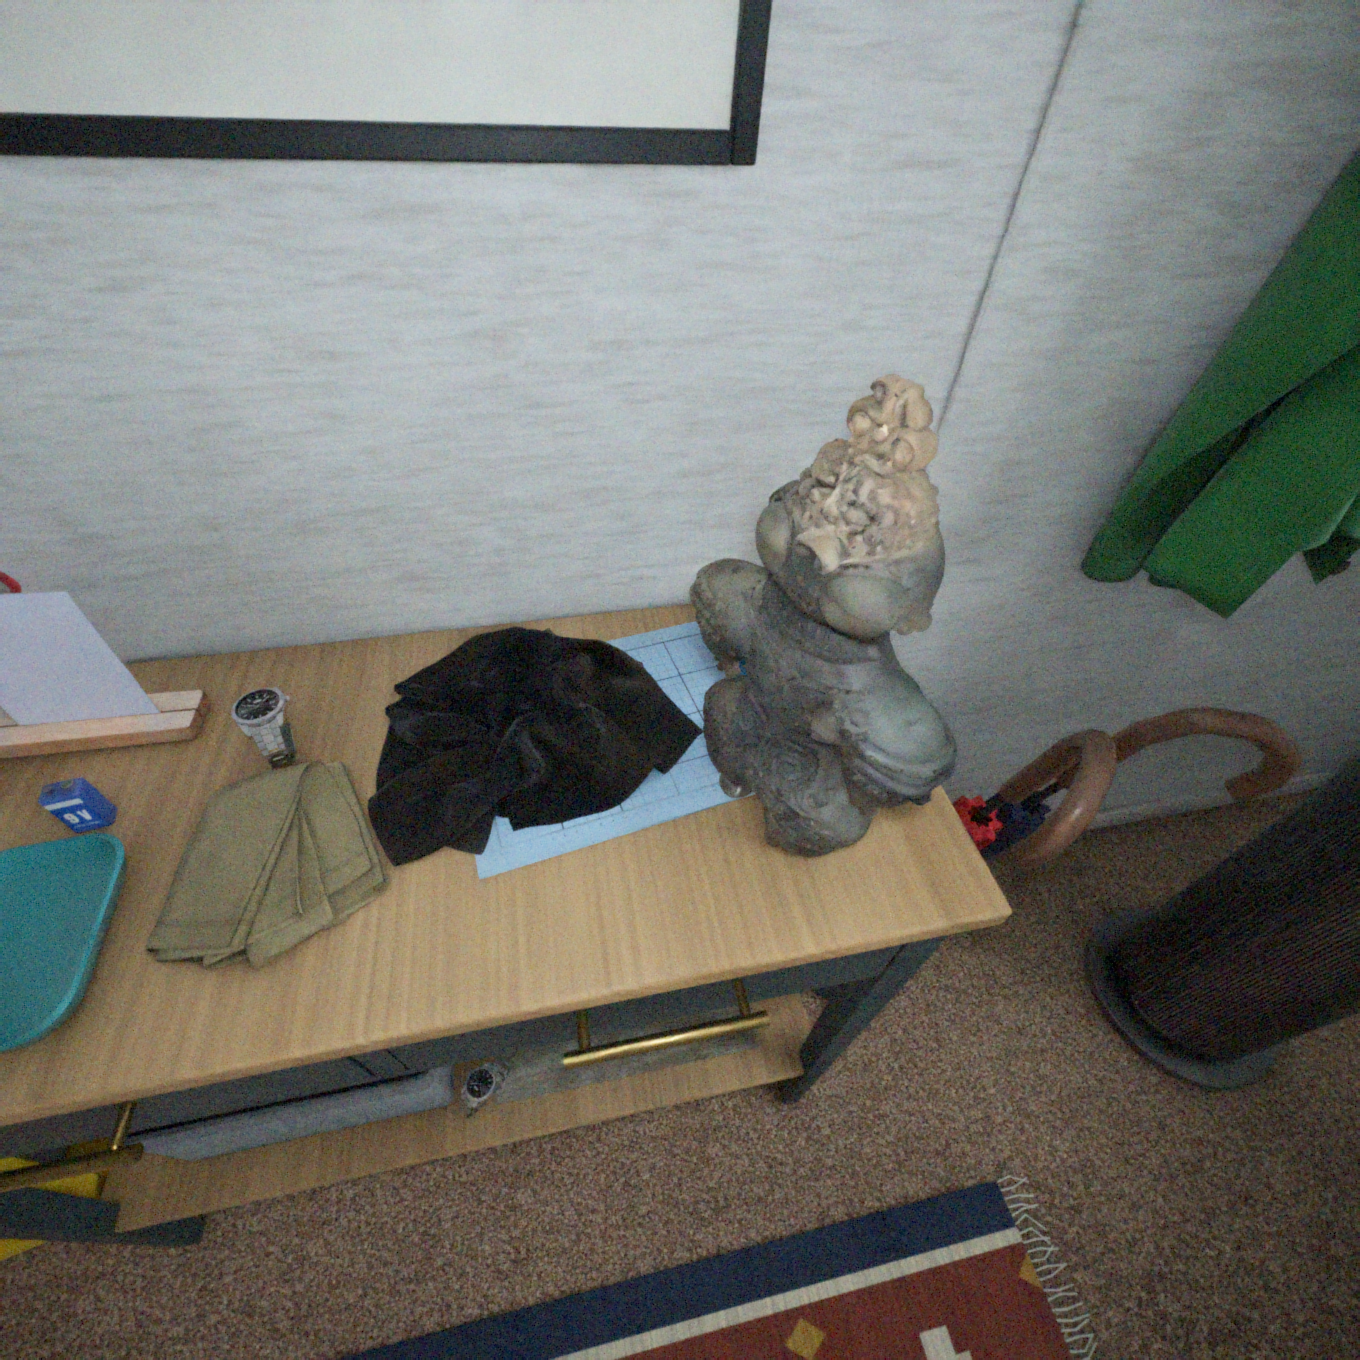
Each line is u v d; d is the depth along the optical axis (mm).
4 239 407
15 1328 874
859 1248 953
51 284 428
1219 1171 1034
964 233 516
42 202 399
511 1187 993
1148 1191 1014
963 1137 1055
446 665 642
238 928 441
